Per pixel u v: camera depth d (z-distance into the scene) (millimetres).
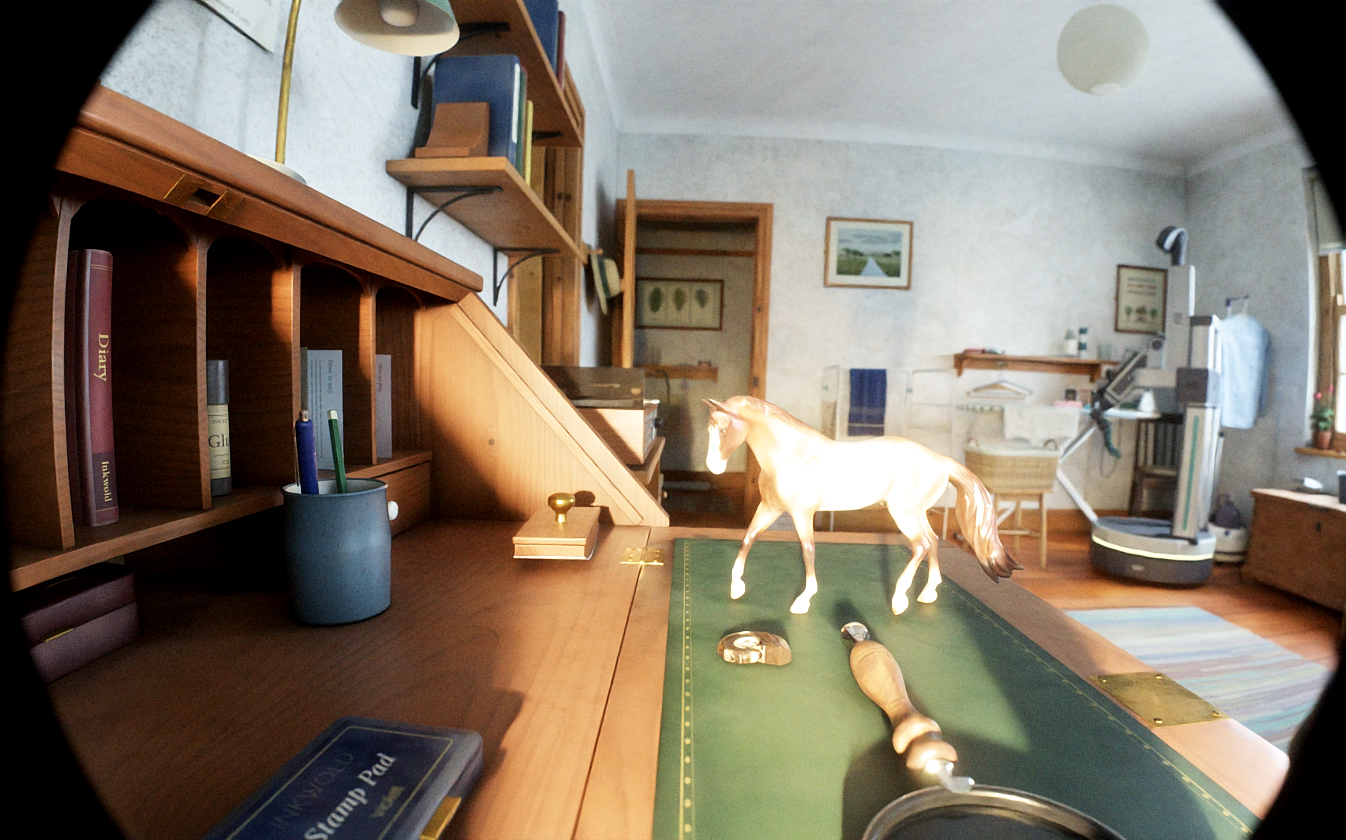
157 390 328
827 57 2877
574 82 2224
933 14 2431
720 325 5137
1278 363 3017
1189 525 2677
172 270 321
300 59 665
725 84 3220
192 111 506
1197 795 209
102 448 283
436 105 965
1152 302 3787
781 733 272
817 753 256
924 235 3765
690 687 313
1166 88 2741
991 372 3847
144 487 334
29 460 231
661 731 271
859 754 255
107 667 278
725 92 3316
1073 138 3545
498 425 664
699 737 267
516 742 258
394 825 178
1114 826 199
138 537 280
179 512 326
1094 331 3816
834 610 430
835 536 651
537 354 2469
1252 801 196
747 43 2788
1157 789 218
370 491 377
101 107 188
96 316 275
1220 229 3429
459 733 234
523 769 239
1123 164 3699
